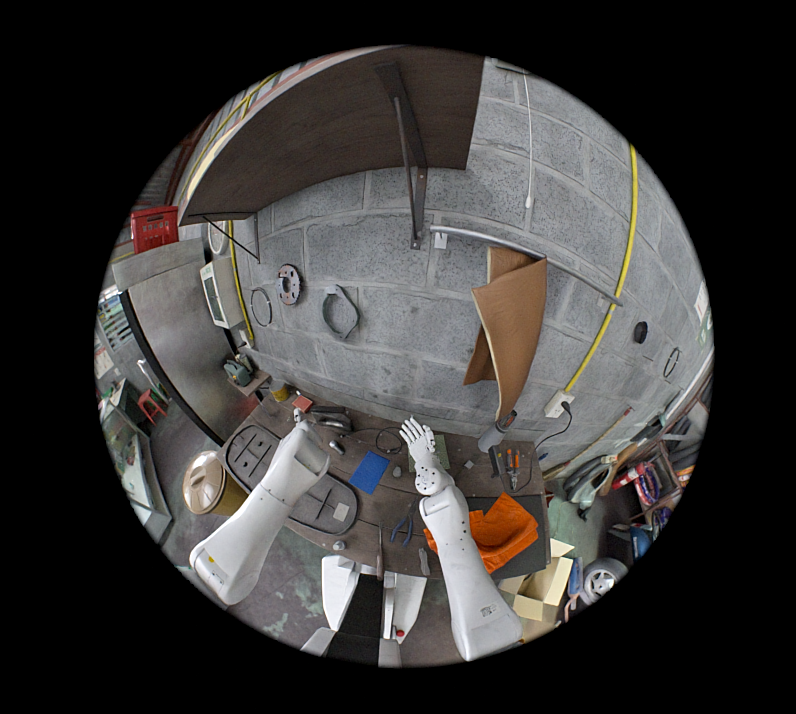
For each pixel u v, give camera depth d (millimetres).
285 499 164
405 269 372
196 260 348
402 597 220
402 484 475
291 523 277
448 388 544
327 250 378
